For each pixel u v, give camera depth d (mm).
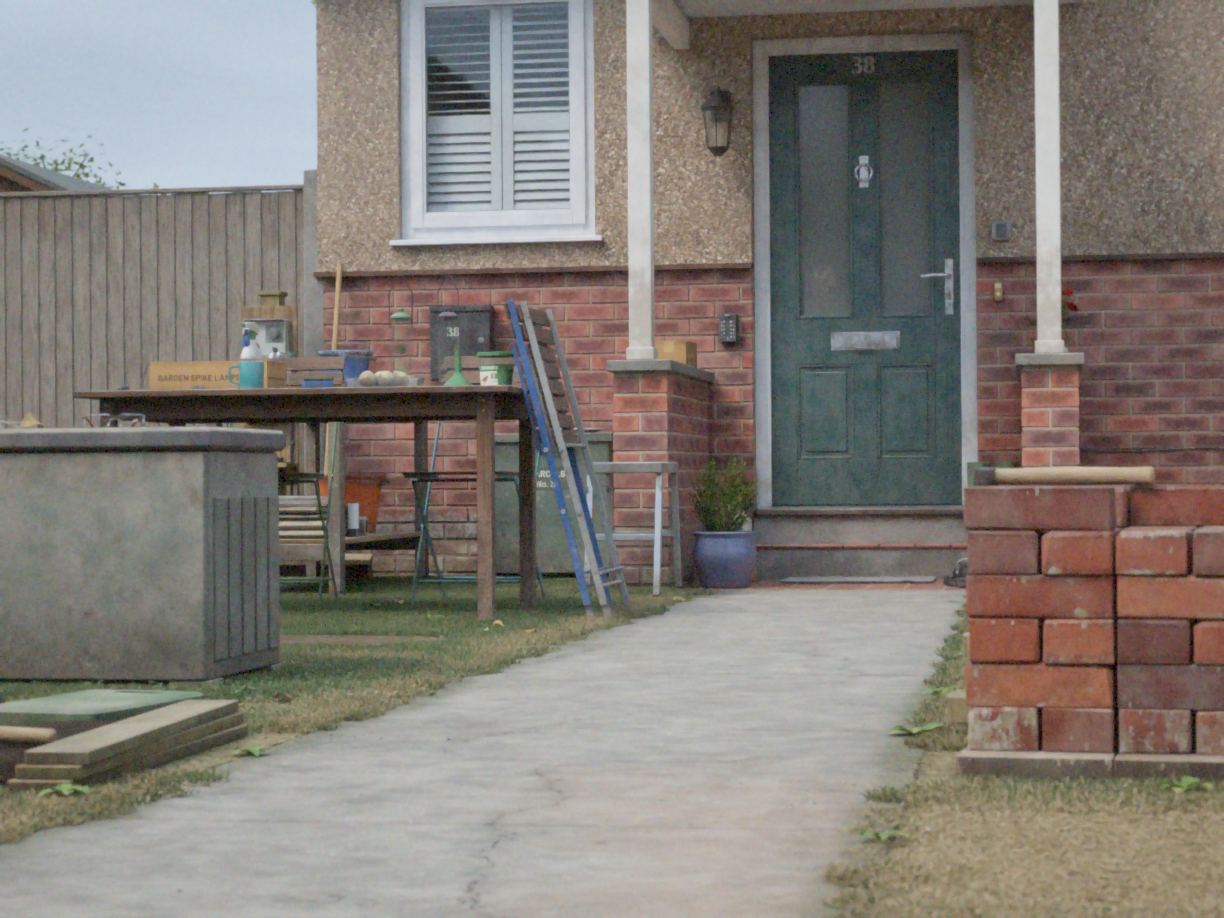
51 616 5346
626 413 9781
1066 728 3650
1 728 3902
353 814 3328
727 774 3741
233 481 5455
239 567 5469
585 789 3574
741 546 9793
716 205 11014
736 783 3630
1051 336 9526
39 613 5350
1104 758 3579
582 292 11132
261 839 3105
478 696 5100
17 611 5359
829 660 6005
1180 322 10696
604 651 6375
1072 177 10757
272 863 2910
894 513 10859
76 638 5336
